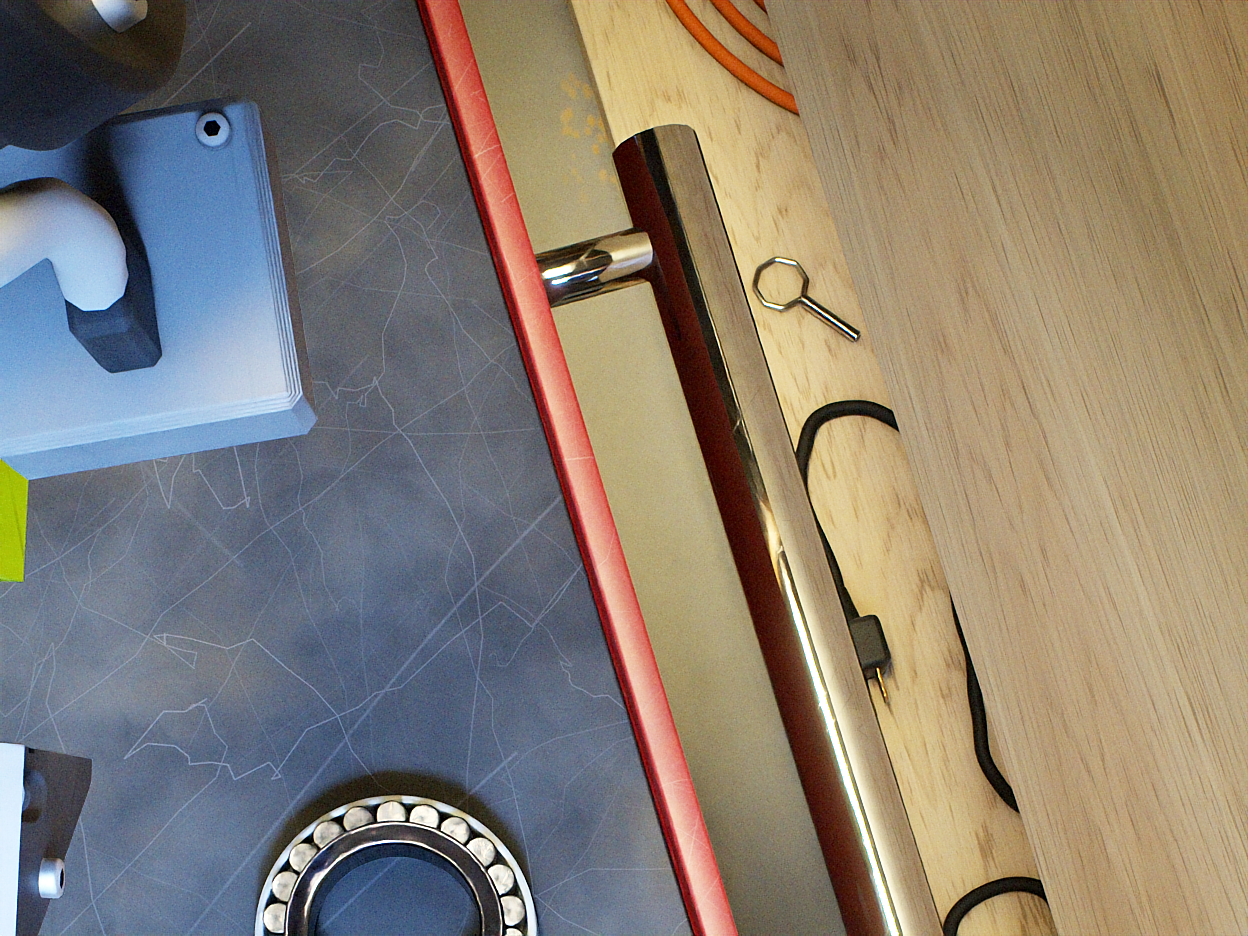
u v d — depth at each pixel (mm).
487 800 685
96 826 684
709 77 1409
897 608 1371
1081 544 696
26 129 244
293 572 693
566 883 682
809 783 758
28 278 315
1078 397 663
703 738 1667
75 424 314
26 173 316
